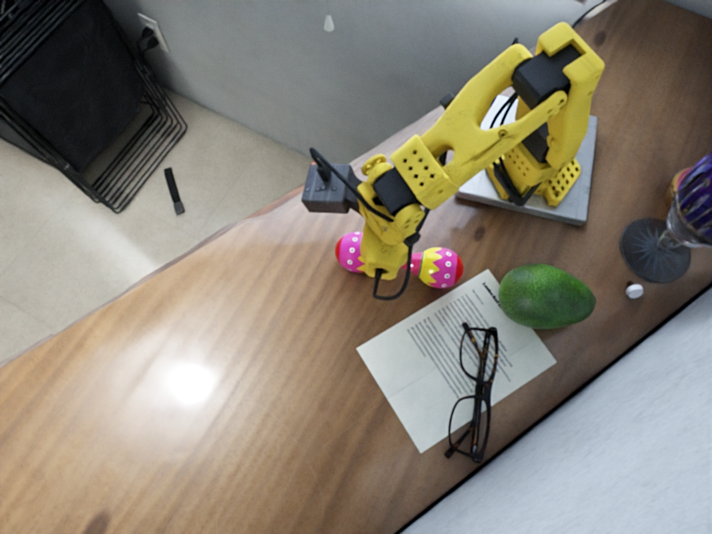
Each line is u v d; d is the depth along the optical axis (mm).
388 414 527
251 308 565
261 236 596
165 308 565
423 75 1117
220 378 538
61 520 489
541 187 584
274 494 499
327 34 1159
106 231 1634
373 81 1220
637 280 581
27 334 1514
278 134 1700
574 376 542
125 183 1696
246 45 1356
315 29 1165
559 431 437
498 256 590
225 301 568
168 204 1670
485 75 387
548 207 595
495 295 573
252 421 523
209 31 1386
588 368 545
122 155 1734
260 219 606
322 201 462
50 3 1253
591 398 472
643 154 640
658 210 613
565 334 558
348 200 465
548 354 550
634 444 283
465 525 364
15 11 1290
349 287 575
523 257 590
